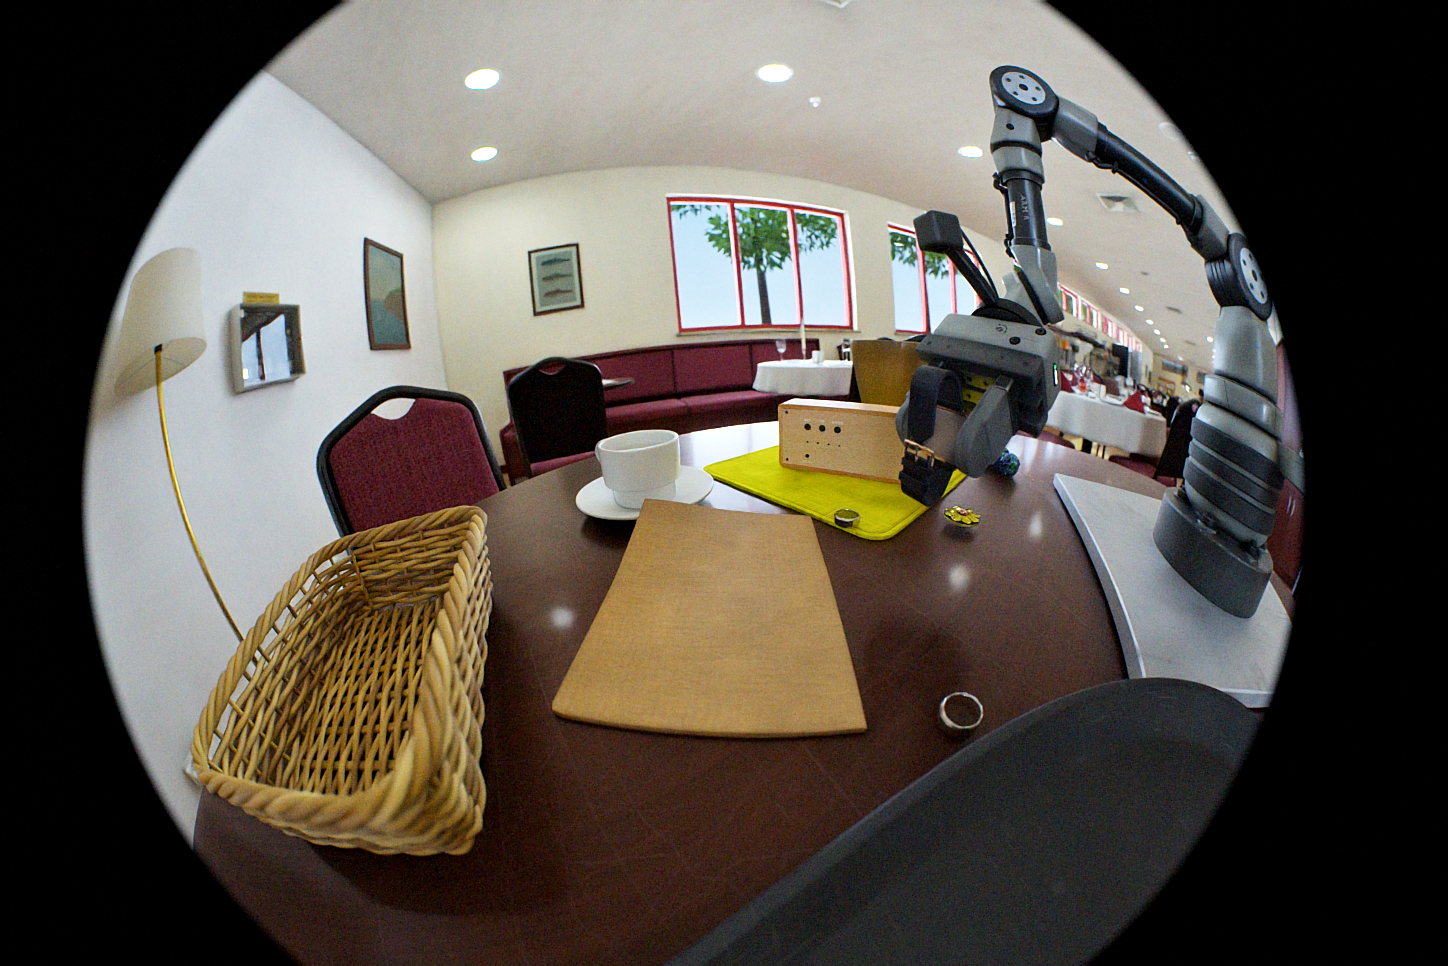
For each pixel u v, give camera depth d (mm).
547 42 727
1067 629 147
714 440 613
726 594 235
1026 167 123
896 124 1527
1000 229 3005
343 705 139
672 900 76
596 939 59
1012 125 105
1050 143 871
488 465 744
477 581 196
